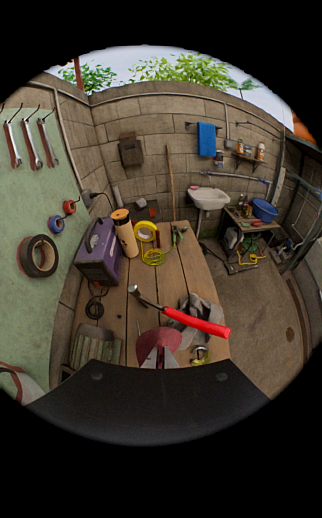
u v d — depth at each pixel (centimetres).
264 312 81.7
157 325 38.1
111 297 48.2
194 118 65.3
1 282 14.2
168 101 54.7
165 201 134.3
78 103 37.8
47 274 25.7
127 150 88.0
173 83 37.3
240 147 70.3
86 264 39.2
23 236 23.2
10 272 17.6
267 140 55.7
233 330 83.6
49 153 29.1
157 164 103.8
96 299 48.1
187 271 51.5
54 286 33.5
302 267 71.5
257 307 89.5
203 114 60.1
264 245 143.5
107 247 43.9
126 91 46.0
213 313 31.2
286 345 36.8
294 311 58.4
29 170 22.2
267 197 114.5
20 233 22.1
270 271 111.8
